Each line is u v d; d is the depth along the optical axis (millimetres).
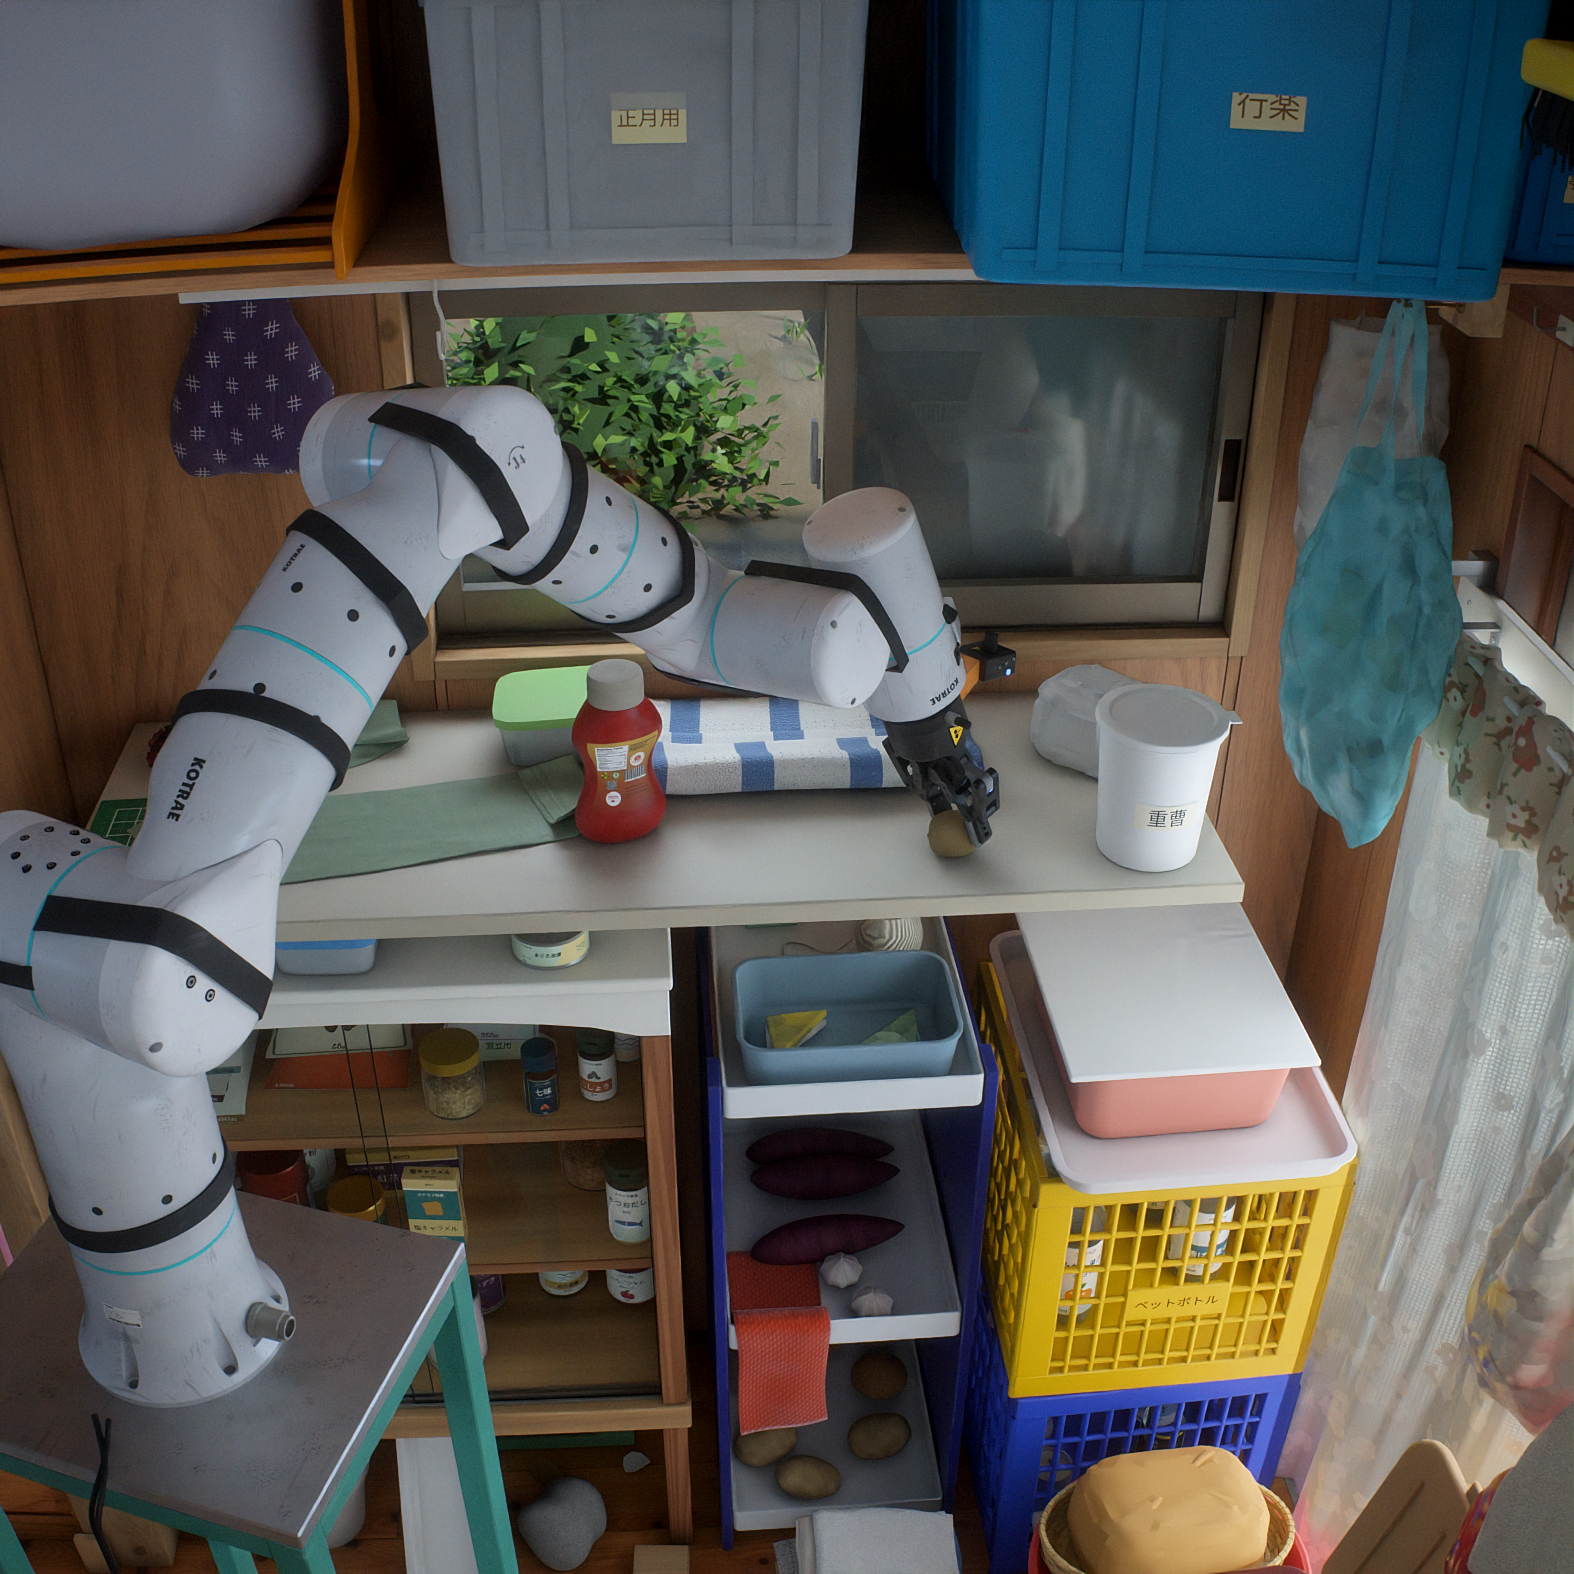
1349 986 2035
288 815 1036
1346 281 1142
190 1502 1101
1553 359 1479
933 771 1612
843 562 1434
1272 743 2063
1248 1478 1901
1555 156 796
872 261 1216
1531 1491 1137
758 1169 2168
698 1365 2448
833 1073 1792
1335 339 1621
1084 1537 1869
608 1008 1699
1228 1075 1784
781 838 1720
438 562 1107
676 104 1122
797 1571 2055
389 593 1066
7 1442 1132
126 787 1788
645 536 1342
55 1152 1070
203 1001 988
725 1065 1849
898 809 1769
